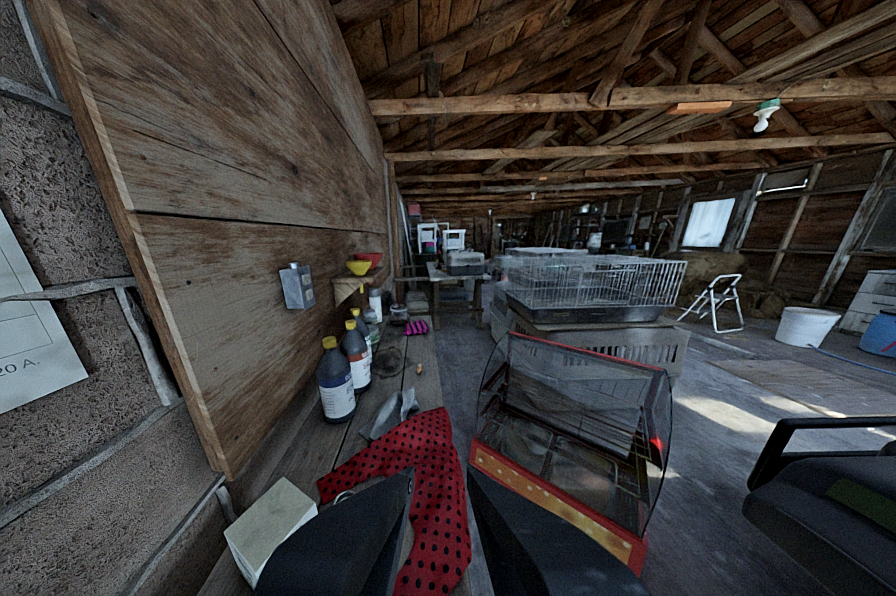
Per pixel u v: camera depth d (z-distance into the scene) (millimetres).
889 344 2206
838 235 3461
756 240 4305
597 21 2435
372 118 1825
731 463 1283
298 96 677
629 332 1505
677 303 3914
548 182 5102
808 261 3736
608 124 4016
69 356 255
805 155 3716
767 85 1804
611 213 7518
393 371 828
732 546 951
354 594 51
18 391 222
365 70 1777
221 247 398
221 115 406
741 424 1532
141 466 320
